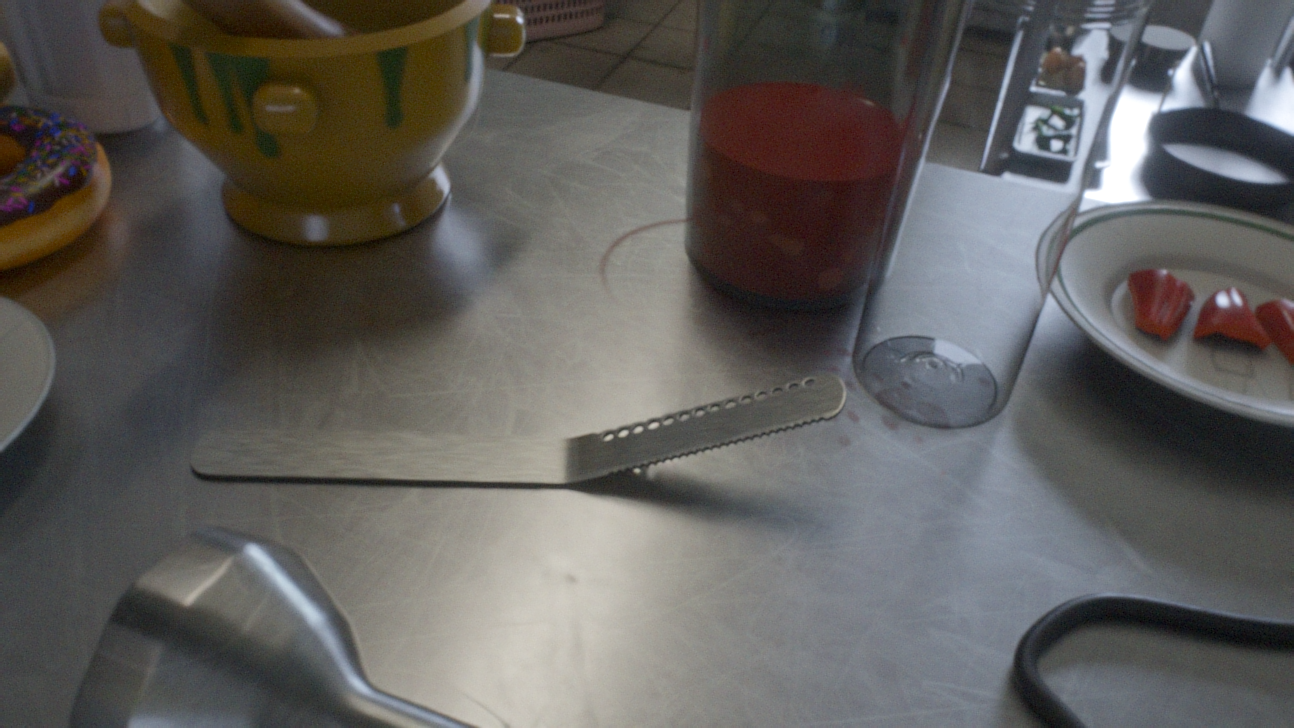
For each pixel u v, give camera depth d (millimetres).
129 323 392
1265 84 1865
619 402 374
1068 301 405
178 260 426
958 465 358
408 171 427
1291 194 1514
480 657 288
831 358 400
